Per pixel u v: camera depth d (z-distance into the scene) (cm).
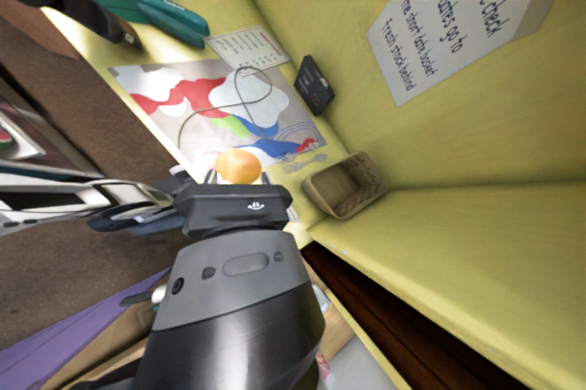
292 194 40.8
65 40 82.5
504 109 19.6
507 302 10.6
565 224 14.1
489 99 20.0
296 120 41.8
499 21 16.1
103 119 92.3
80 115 88.8
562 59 15.0
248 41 37.4
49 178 73.9
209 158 33.6
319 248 118.8
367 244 23.6
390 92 28.3
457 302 11.8
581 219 14.0
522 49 16.2
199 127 33.2
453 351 39.3
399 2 20.5
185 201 10.8
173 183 90.3
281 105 40.3
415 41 21.7
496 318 10.1
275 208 12.0
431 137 27.8
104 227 66.4
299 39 35.7
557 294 10.0
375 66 27.5
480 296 11.5
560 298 9.7
